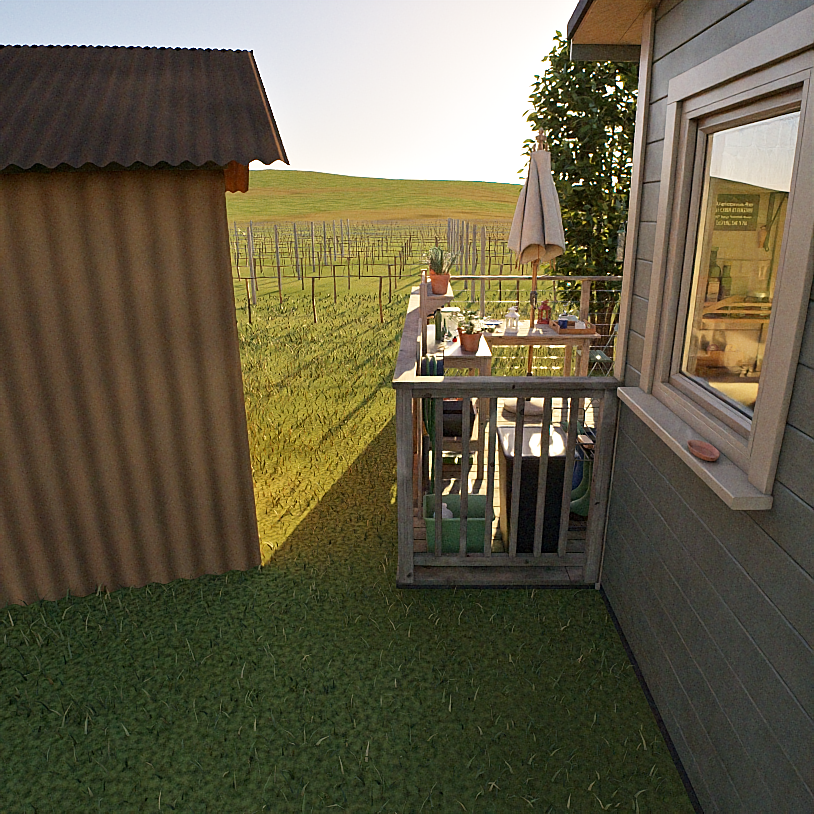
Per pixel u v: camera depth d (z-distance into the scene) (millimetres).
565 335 4740
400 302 11670
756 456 1415
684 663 1850
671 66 1925
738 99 1502
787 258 1279
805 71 1214
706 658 1699
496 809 1747
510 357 7275
